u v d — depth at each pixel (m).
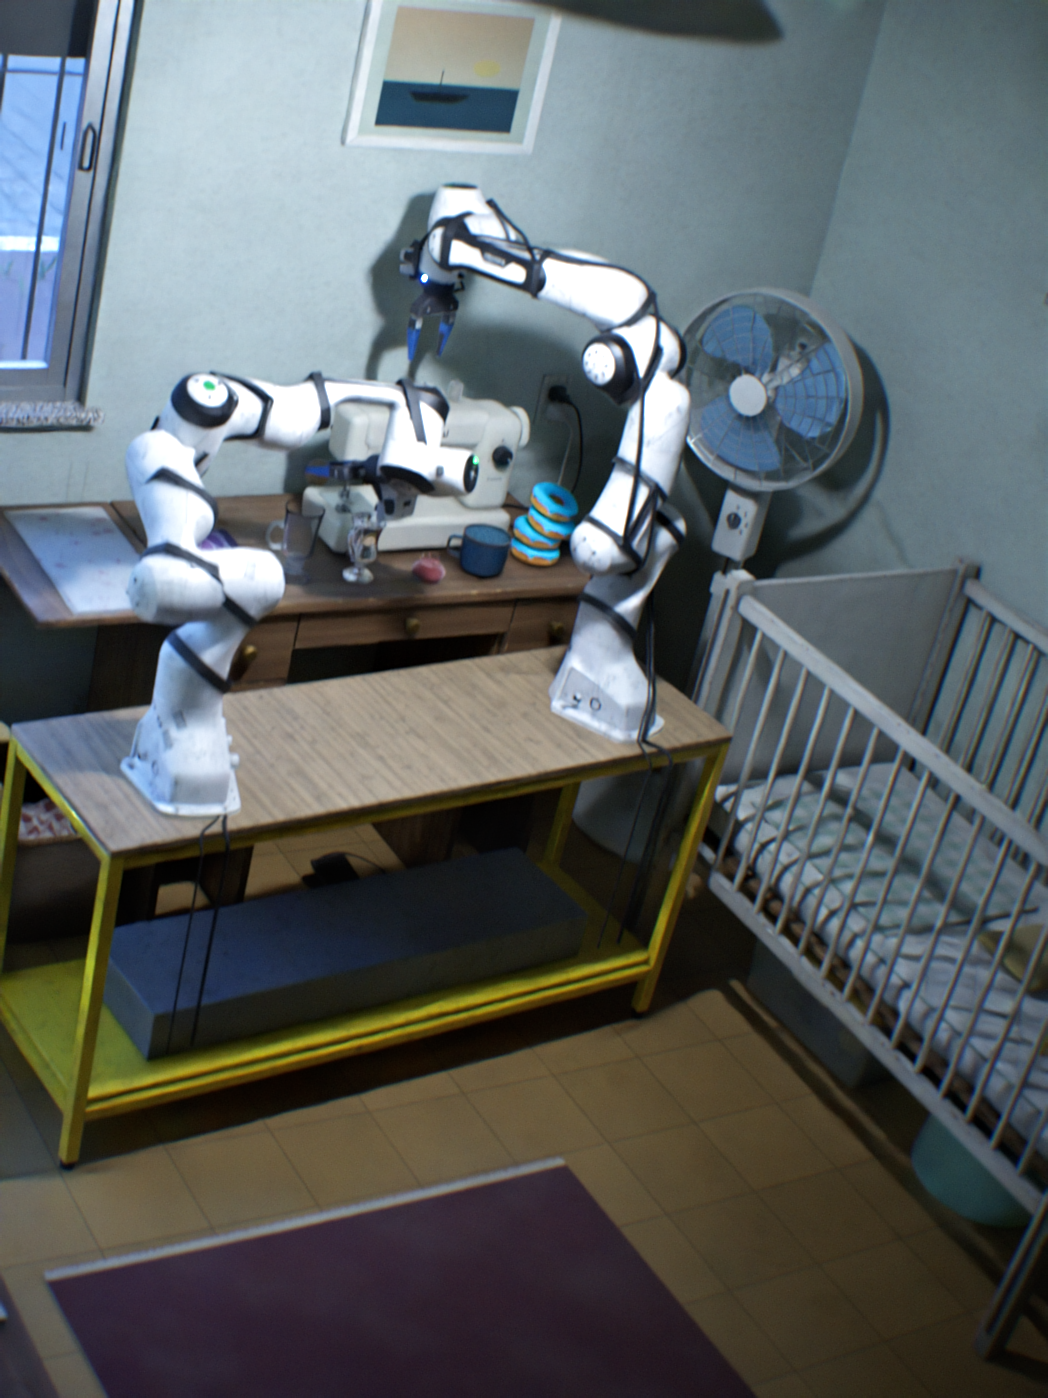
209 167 3.857
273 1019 3.656
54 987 3.677
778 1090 3.989
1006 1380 3.341
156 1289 3.251
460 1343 3.250
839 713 4.240
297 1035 3.674
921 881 3.521
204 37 3.728
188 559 3.228
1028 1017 3.573
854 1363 3.337
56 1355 3.094
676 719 3.869
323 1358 3.175
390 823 4.539
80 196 3.811
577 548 3.661
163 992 3.557
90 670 4.274
